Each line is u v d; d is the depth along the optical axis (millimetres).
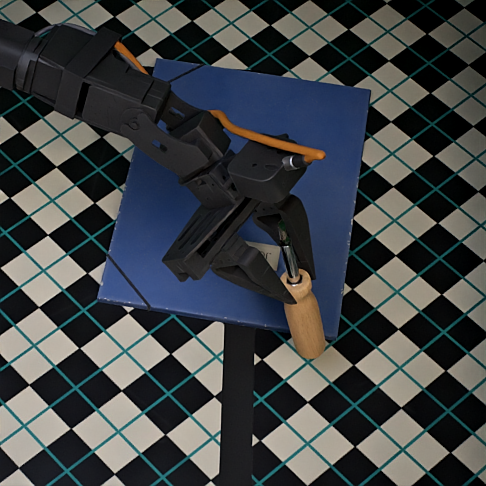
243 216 1200
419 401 1352
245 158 1127
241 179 1118
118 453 1320
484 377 1367
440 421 1341
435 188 1488
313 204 1465
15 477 1306
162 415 1342
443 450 1324
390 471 1312
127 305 1403
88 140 1519
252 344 1384
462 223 1465
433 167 1503
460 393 1357
